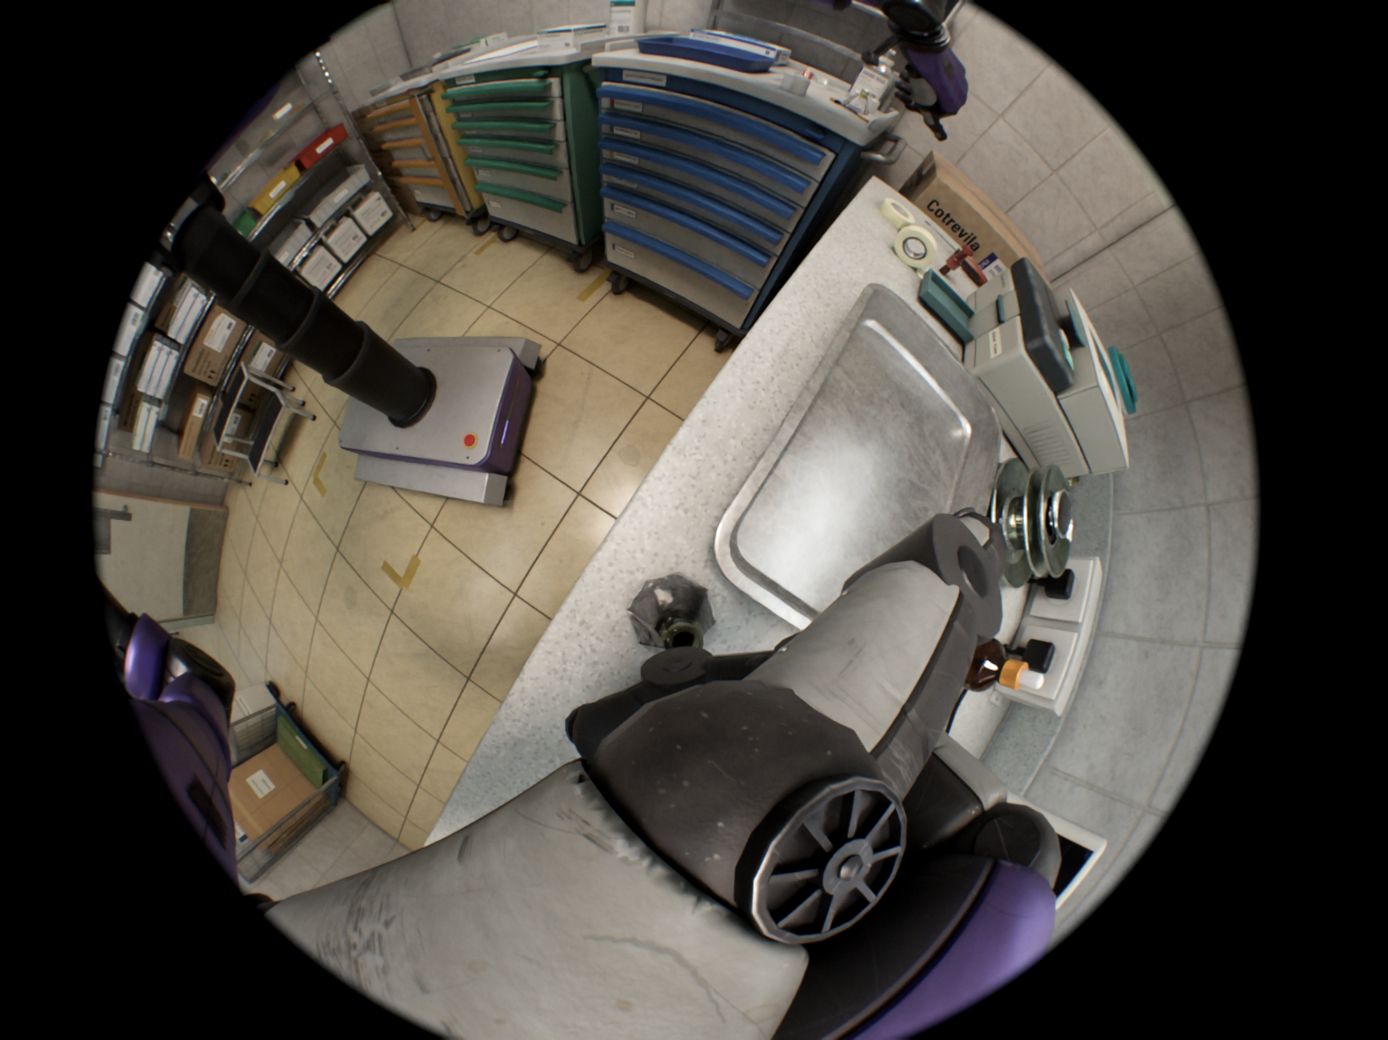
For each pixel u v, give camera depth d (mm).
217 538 671
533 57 210
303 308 267
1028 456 261
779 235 577
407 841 766
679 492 221
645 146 473
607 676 204
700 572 218
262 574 812
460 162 653
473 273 1109
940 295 268
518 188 744
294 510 896
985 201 317
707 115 332
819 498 232
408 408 716
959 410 261
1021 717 223
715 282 818
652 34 235
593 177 706
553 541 1069
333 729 807
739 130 346
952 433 260
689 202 582
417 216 1090
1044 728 176
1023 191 247
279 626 809
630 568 213
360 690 881
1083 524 256
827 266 260
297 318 264
